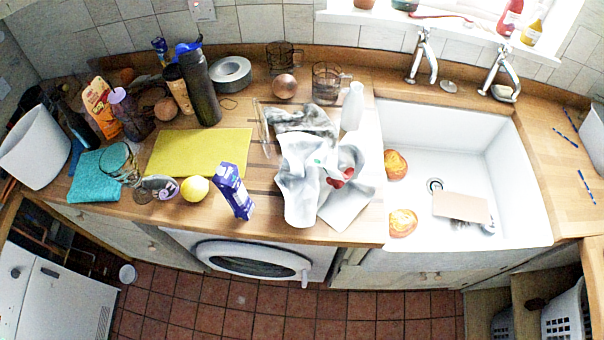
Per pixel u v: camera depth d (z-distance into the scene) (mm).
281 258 859
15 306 595
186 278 1399
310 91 842
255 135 750
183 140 744
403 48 836
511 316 902
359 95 649
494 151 926
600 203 574
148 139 757
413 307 1278
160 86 884
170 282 1382
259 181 671
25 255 689
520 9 631
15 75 855
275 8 770
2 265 574
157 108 738
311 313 1296
